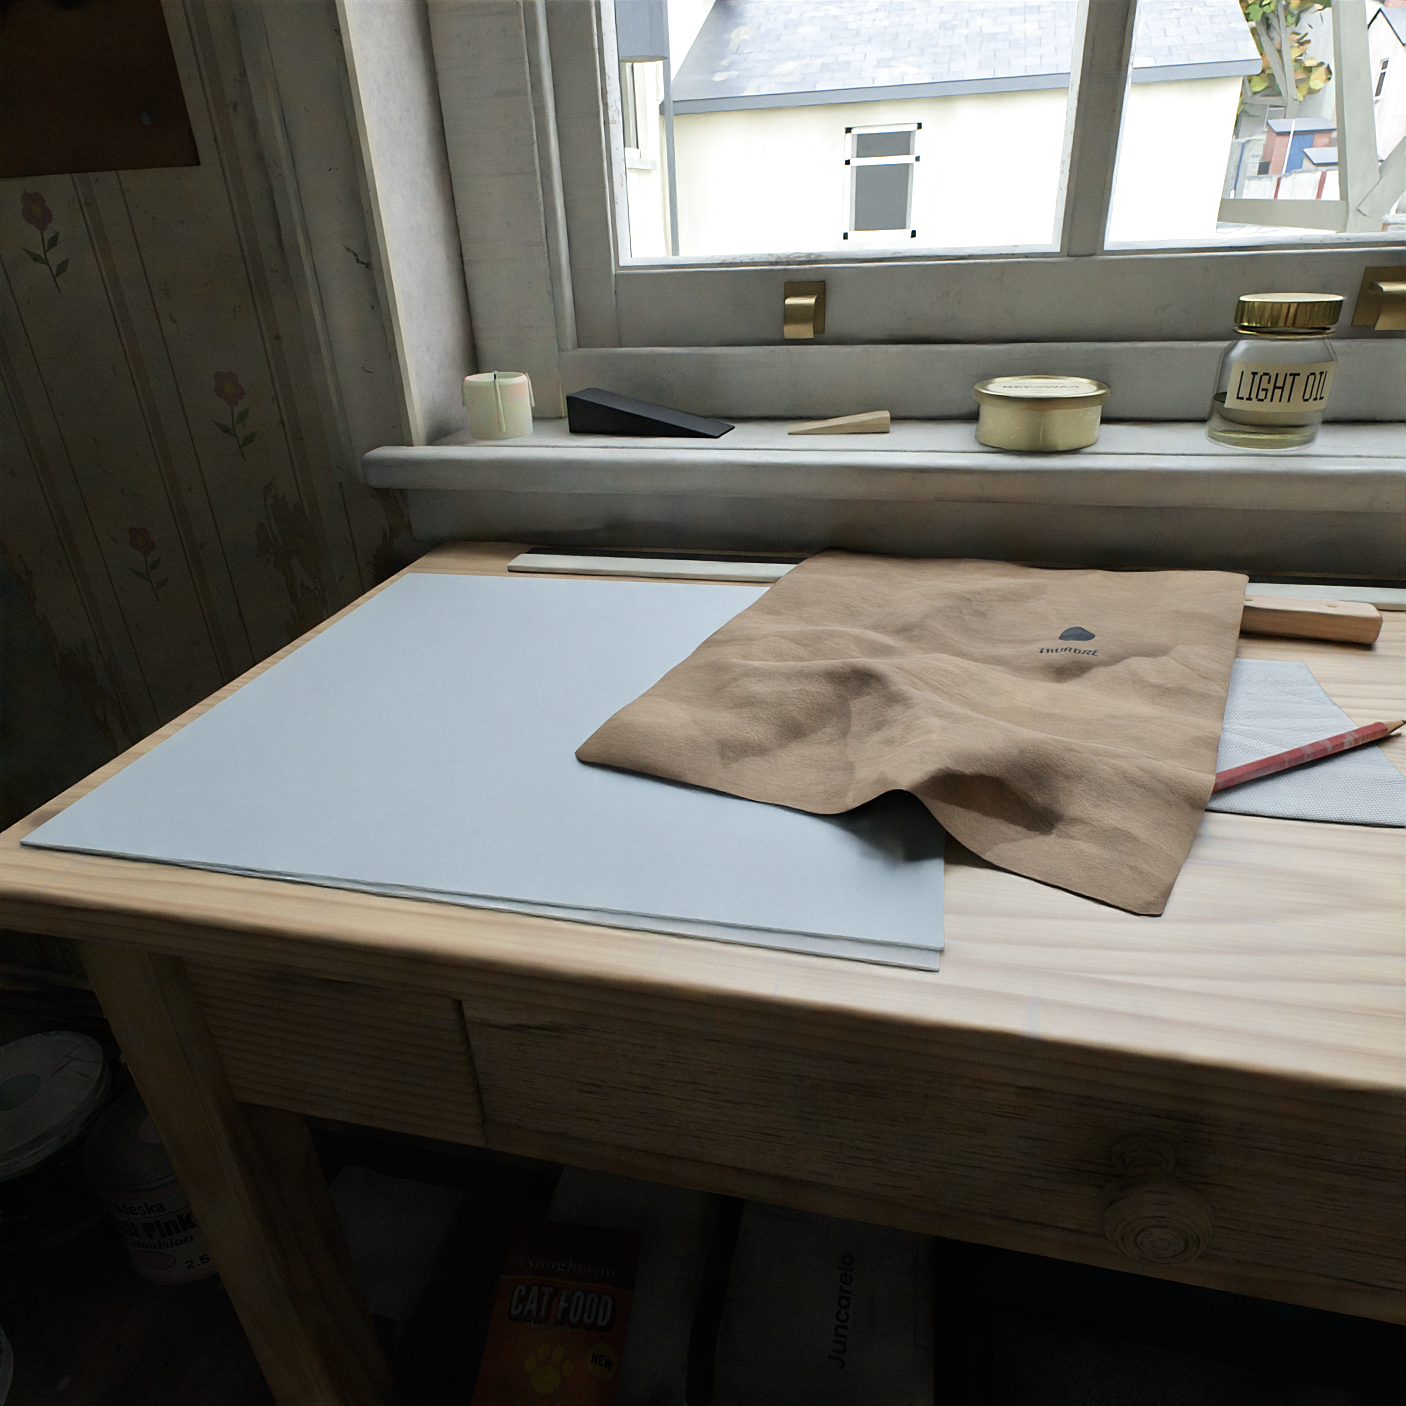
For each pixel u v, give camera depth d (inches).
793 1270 27.74
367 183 25.89
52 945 46.07
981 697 17.91
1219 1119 12.29
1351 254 26.02
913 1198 14.32
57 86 26.91
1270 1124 10.74
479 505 29.43
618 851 14.39
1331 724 17.08
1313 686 18.42
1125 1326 35.85
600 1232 28.09
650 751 16.45
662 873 13.87
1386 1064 10.47
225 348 29.64
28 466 33.45
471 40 27.77
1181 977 11.75
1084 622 20.55
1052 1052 10.99
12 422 32.76
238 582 33.61
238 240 27.97
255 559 32.99
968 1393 31.67
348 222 26.57
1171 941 12.33
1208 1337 35.00
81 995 46.53
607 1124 15.21
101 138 27.30
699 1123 14.68
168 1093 17.19
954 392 29.13
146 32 25.69
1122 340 28.23
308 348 28.07
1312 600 20.58
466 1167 44.41
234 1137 17.52
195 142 26.96
